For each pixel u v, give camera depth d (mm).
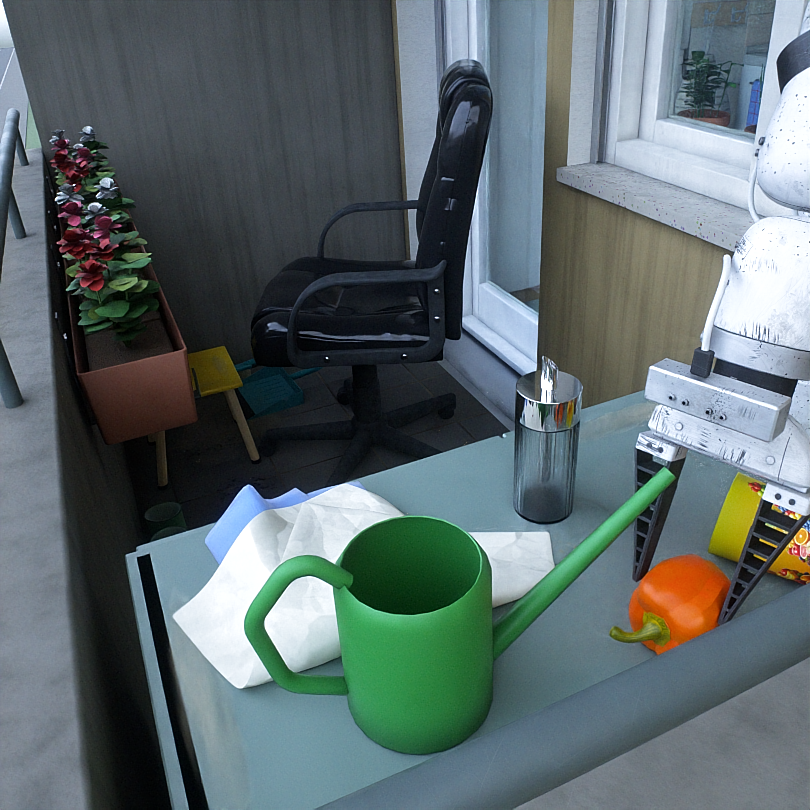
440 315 1767
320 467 2249
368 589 586
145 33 2153
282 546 679
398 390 2611
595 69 1675
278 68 2353
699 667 361
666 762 461
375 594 594
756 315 499
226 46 2260
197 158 2381
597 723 340
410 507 785
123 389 1167
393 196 2723
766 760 457
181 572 719
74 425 1024
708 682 358
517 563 692
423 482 820
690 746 470
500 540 729
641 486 593
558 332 1999
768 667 371
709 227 1362
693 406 492
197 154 2375
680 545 713
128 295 1174
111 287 1125
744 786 444
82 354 1287
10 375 874
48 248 1422
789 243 485
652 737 353
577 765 334
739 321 509
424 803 312
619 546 717
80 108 2175
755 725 479
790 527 520
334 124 2511
